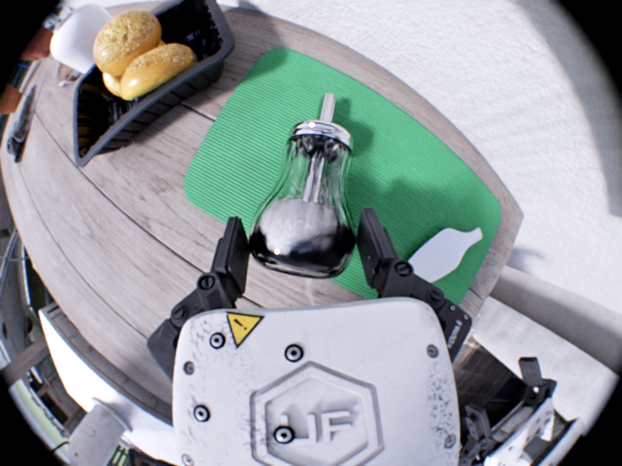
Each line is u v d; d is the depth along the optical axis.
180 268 0.187
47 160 0.141
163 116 0.162
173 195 0.176
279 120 0.170
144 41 0.091
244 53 0.159
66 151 0.148
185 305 0.089
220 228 0.185
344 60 0.167
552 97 0.058
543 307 0.703
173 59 0.101
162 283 0.188
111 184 0.167
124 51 0.083
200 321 0.065
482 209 0.196
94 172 0.161
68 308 0.182
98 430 0.125
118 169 0.165
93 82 0.109
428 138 0.180
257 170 0.175
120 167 0.165
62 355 0.171
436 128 0.183
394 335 0.061
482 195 0.194
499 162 0.177
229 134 0.168
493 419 1.830
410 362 0.055
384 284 0.103
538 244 0.227
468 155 0.190
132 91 0.098
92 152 0.111
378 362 0.055
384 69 0.170
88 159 0.112
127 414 0.197
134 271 0.184
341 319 0.066
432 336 0.060
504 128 0.131
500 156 0.168
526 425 0.064
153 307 0.192
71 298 0.180
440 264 0.198
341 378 0.052
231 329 0.063
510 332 0.794
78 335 0.213
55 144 0.140
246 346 0.060
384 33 0.125
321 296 0.201
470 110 0.148
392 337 0.061
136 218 0.176
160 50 0.093
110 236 0.175
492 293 1.172
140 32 0.081
